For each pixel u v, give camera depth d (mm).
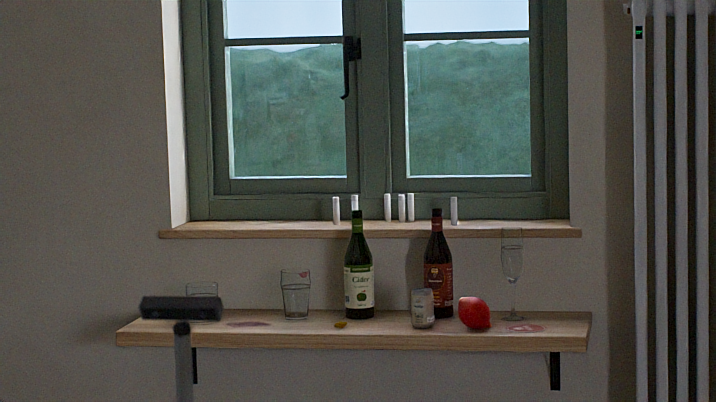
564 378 3627
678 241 3397
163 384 3832
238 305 3768
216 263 3766
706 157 3364
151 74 3741
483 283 3638
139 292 3816
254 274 3750
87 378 3871
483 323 3400
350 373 3731
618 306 3581
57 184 3825
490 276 3633
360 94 3798
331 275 3711
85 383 3874
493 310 3641
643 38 3361
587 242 3577
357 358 3723
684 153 3372
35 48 3793
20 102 3818
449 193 3783
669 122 3507
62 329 3869
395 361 3705
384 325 3495
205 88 3876
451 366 3678
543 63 3718
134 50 3743
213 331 3484
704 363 3417
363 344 3404
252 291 3756
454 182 3797
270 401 3781
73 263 3842
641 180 3397
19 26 3795
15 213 3857
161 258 3793
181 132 3862
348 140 3838
